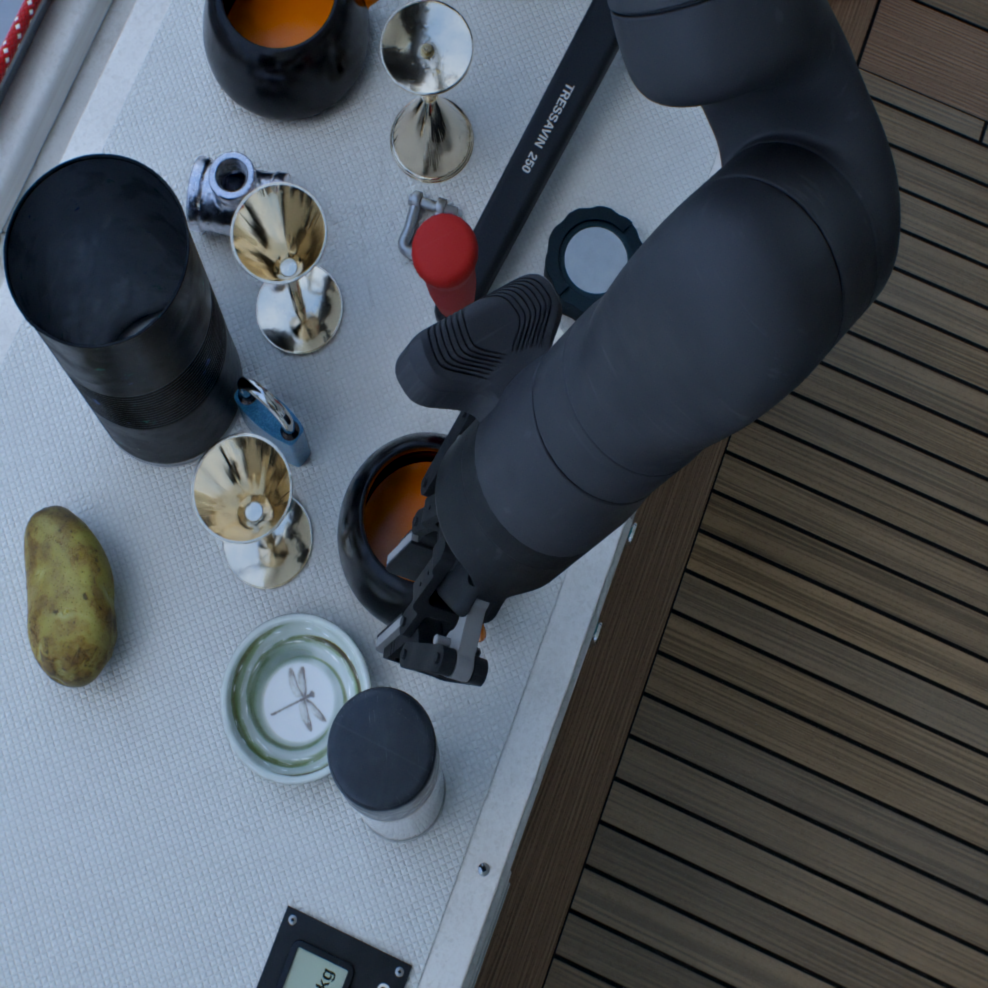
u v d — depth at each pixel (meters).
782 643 1.812
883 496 1.858
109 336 0.975
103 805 0.919
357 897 0.909
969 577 1.836
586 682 1.796
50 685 0.935
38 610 0.902
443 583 0.710
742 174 0.498
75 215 0.845
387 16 1.049
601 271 0.984
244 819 0.918
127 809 0.918
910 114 1.981
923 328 1.911
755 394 0.497
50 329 0.865
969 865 1.755
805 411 1.882
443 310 0.948
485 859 0.917
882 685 1.803
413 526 0.770
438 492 0.672
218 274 1.001
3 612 0.945
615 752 1.777
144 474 0.968
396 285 1.002
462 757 0.930
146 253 0.912
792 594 1.826
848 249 0.494
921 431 1.879
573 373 0.574
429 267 0.875
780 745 1.783
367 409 0.981
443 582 0.710
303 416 0.979
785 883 1.746
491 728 0.935
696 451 0.577
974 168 1.965
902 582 1.833
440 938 0.906
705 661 1.805
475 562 0.663
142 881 0.909
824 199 0.493
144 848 0.913
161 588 0.951
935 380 1.895
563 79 0.997
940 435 1.878
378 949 0.899
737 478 1.859
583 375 0.567
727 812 1.764
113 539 0.958
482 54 1.044
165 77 1.034
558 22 1.051
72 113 1.076
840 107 0.499
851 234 0.496
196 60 1.038
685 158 1.028
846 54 0.488
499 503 0.630
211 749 0.928
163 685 0.936
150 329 0.785
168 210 0.837
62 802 0.918
